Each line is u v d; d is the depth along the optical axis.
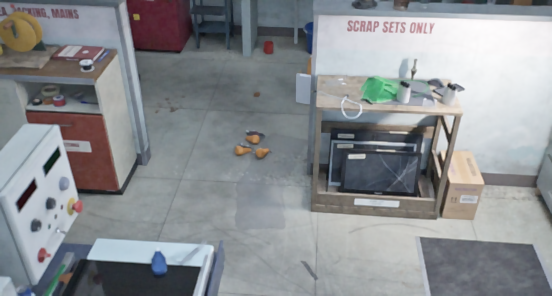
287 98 4.446
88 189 3.403
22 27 2.893
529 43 2.937
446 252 3.009
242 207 3.314
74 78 2.872
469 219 3.225
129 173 3.510
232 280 2.836
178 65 4.940
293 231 3.140
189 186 3.483
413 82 3.056
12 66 2.943
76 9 3.059
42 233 1.578
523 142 3.299
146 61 5.003
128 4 4.876
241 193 3.425
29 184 1.491
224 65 4.946
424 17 2.885
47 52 3.081
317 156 3.032
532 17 2.834
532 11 2.886
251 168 3.645
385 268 2.910
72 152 3.184
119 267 1.765
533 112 3.176
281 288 2.792
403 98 2.848
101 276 1.734
